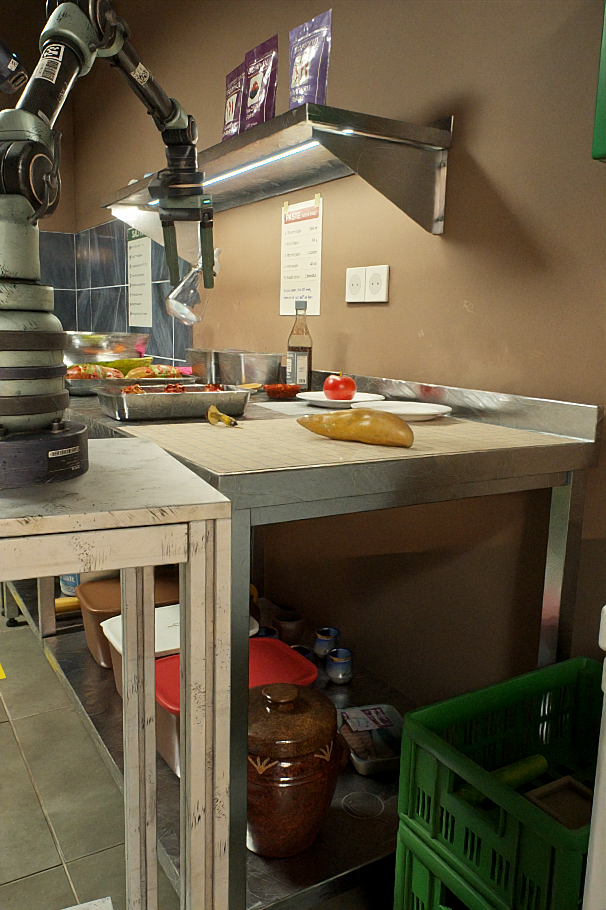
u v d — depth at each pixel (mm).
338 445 1123
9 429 710
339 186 1887
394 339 1735
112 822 1567
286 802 1138
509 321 1425
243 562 934
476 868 944
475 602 1557
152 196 1127
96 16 842
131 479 746
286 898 1113
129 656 1019
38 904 1343
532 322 1377
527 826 855
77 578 2268
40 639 2005
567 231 1296
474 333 1508
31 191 730
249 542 934
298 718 1174
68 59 814
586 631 1317
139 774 1056
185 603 691
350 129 1408
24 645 2398
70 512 614
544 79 1317
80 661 1860
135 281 3268
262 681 1451
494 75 1417
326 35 1489
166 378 1822
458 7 1487
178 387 1421
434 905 1026
